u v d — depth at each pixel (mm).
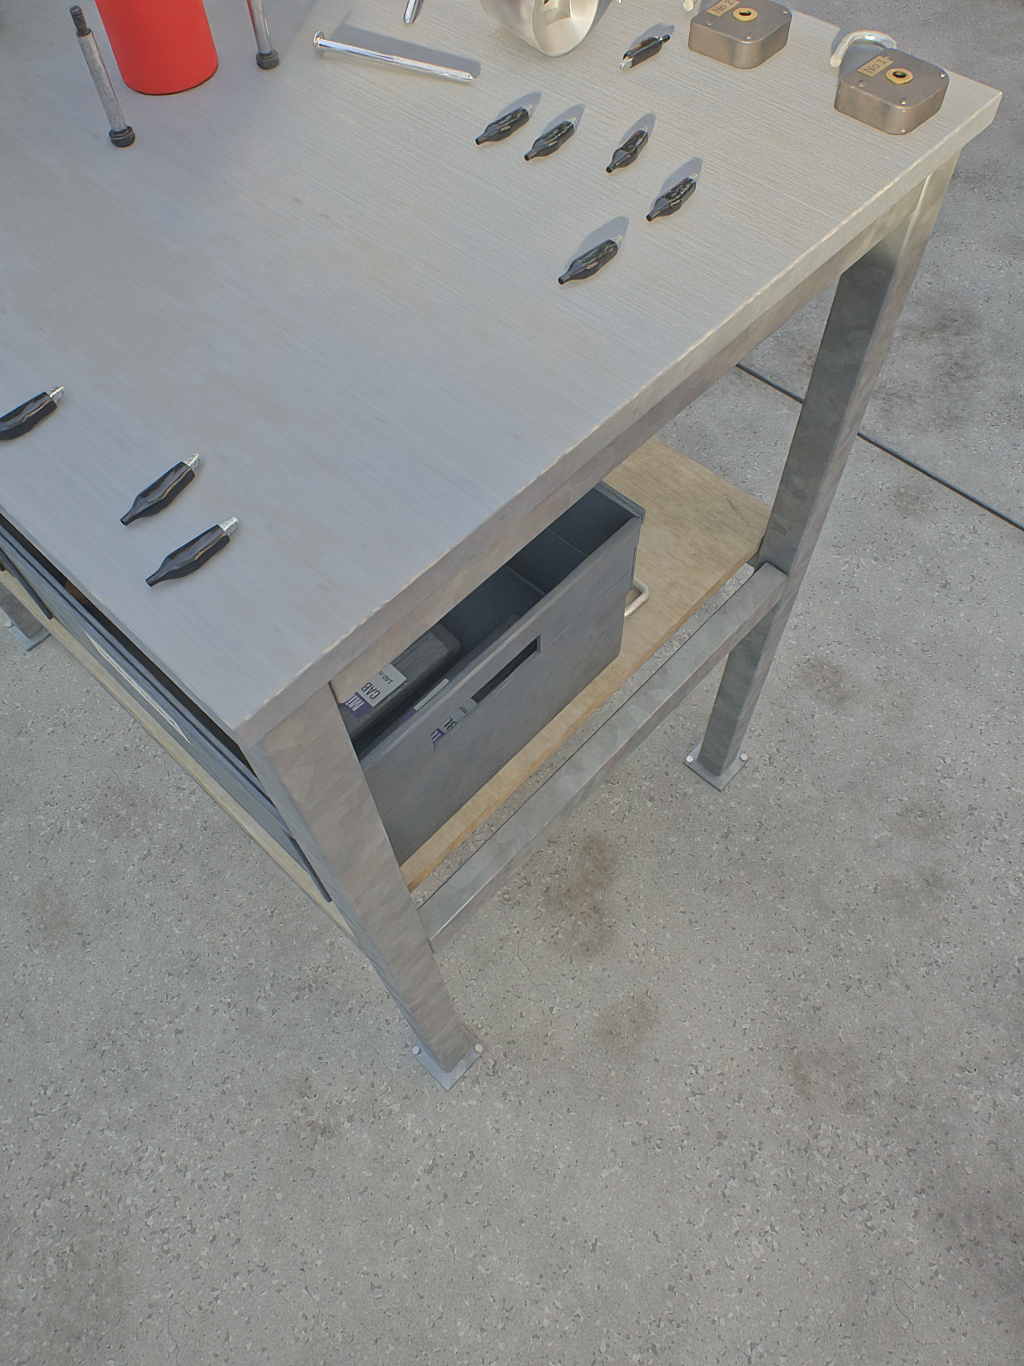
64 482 391
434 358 421
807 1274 940
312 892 696
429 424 401
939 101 497
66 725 1278
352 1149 1010
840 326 638
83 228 477
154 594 361
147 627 354
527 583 821
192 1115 1032
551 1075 1041
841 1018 1061
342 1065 1053
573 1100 1028
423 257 456
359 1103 1033
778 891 1136
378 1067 1051
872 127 500
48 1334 933
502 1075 1043
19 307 448
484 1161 1001
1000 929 1104
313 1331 929
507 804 1202
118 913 1147
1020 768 1204
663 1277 943
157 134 517
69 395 417
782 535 818
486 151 498
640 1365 907
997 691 1260
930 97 488
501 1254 958
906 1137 999
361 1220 977
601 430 402
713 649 810
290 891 1154
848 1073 1032
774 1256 949
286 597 359
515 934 1120
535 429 397
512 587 820
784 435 1498
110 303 447
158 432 404
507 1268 951
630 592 820
